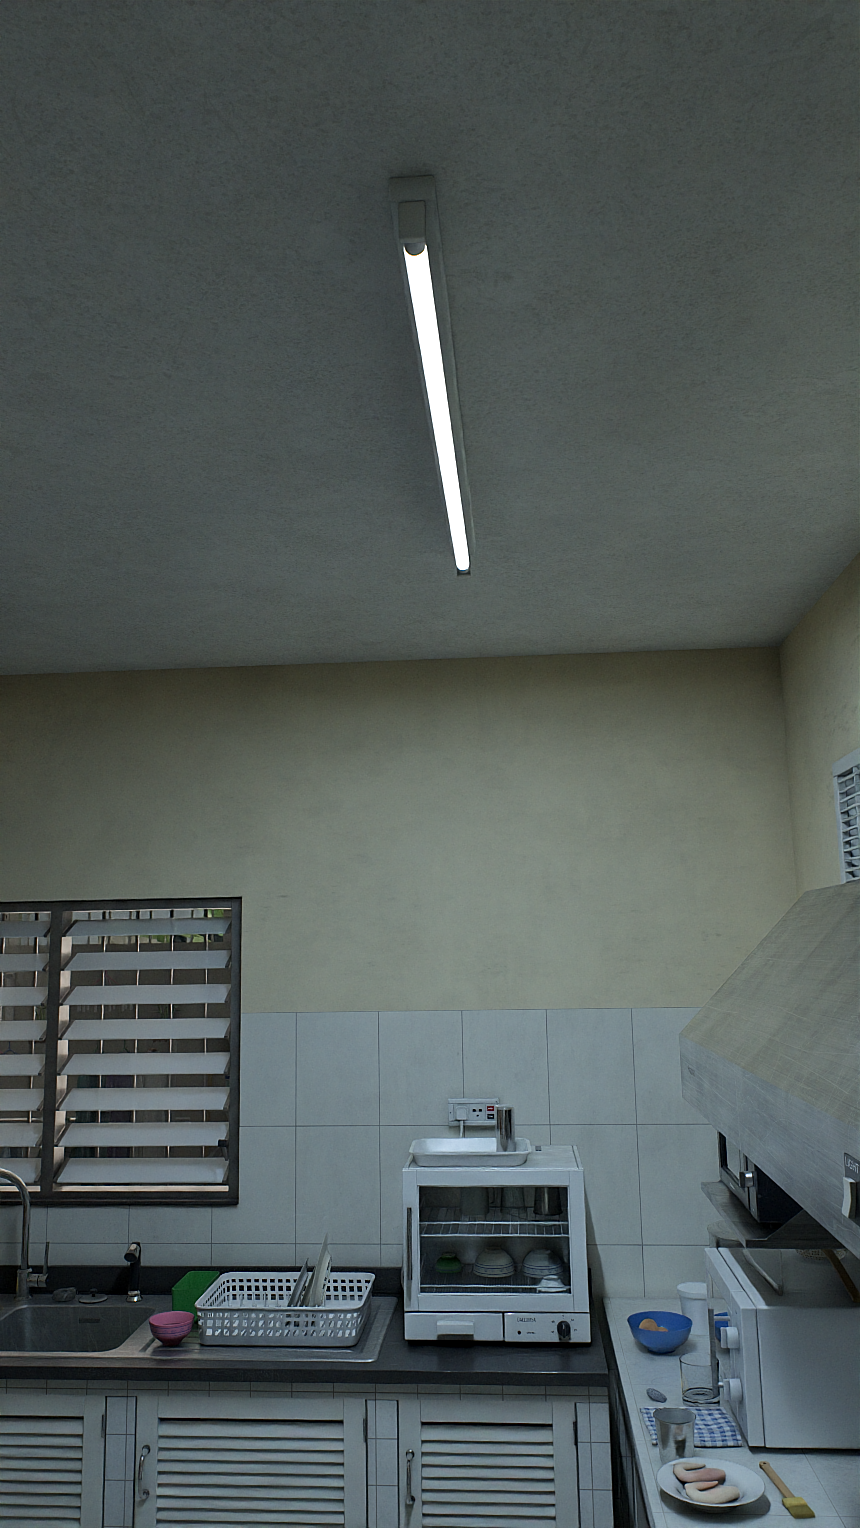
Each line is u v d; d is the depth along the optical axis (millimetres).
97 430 1993
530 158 1327
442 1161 2919
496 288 1586
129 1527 2690
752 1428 2226
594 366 1803
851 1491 2063
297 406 1918
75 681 3676
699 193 1393
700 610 3120
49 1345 3183
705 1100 1771
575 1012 3374
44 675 3688
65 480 2200
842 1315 2245
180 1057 3547
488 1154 2904
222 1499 2691
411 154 1317
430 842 3494
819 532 2545
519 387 1866
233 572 2745
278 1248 3331
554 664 3555
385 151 1311
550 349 1749
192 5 1105
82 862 3574
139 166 1329
